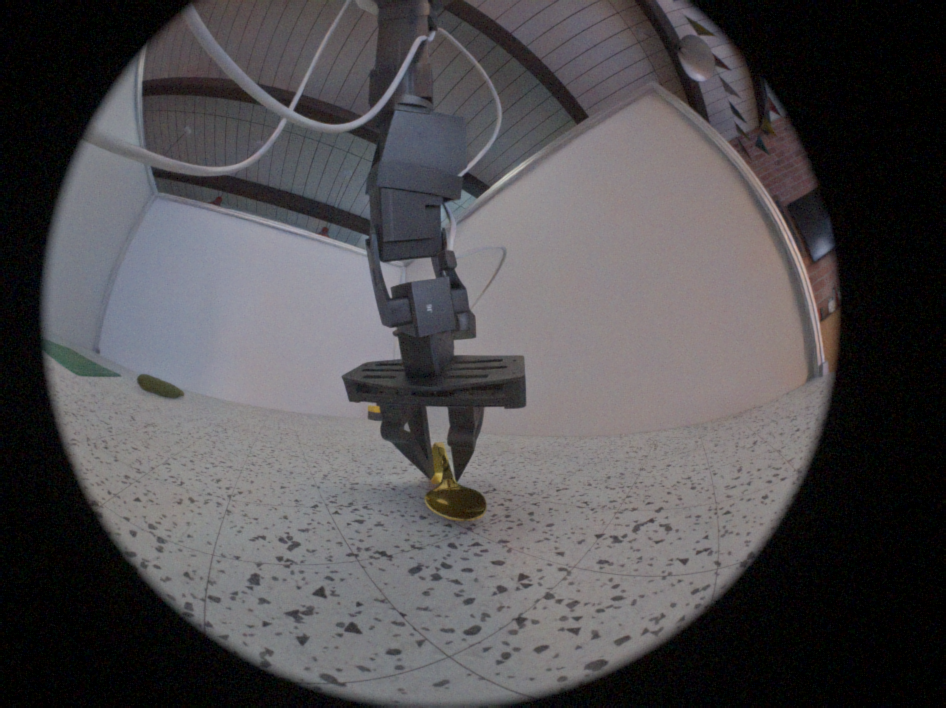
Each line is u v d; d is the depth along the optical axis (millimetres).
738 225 161
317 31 656
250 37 469
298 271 857
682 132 226
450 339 205
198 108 797
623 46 567
